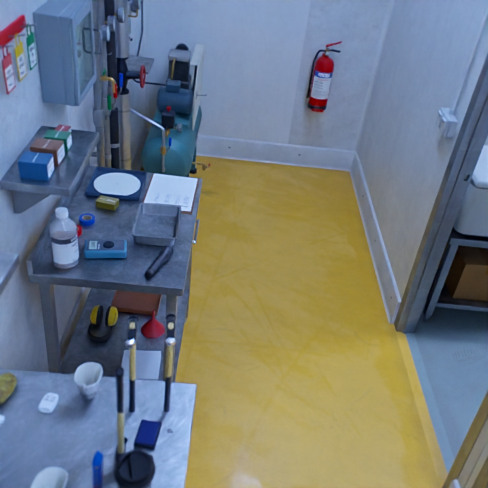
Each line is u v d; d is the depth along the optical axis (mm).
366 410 2950
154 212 2532
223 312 3424
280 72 4629
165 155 3807
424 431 2888
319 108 4603
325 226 4301
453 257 3262
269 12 4384
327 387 3043
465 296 3489
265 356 3173
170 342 1542
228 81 4680
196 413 2825
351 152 4983
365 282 3800
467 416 2995
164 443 1668
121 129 3371
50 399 1736
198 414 2821
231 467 2613
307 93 4599
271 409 2890
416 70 3587
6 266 1412
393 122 3960
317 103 4584
